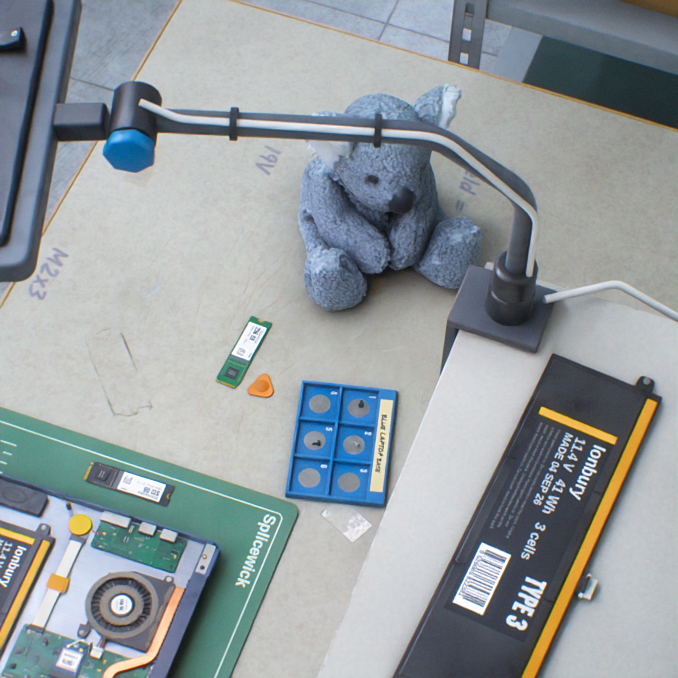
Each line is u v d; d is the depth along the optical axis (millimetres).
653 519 1048
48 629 1480
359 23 2920
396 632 1004
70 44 1015
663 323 1126
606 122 1820
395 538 1037
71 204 1743
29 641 1471
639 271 1717
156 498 1561
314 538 1548
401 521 1043
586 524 1038
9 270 928
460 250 1657
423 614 1005
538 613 1006
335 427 1602
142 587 1503
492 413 1085
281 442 1601
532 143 1802
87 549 1523
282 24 1883
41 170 960
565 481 1054
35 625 1478
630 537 1041
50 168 970
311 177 1711
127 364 1642
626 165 1789
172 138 1792
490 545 1029
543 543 1031
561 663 996
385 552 1031
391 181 1585
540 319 1116
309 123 976
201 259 1710
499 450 1071
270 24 1882
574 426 1075
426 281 1703
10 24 1015
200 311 1677
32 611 1489
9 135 968
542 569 1021
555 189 1770
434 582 1022
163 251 1714
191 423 1609
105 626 1482
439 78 1847
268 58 1856
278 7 2935
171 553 1521
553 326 1122
